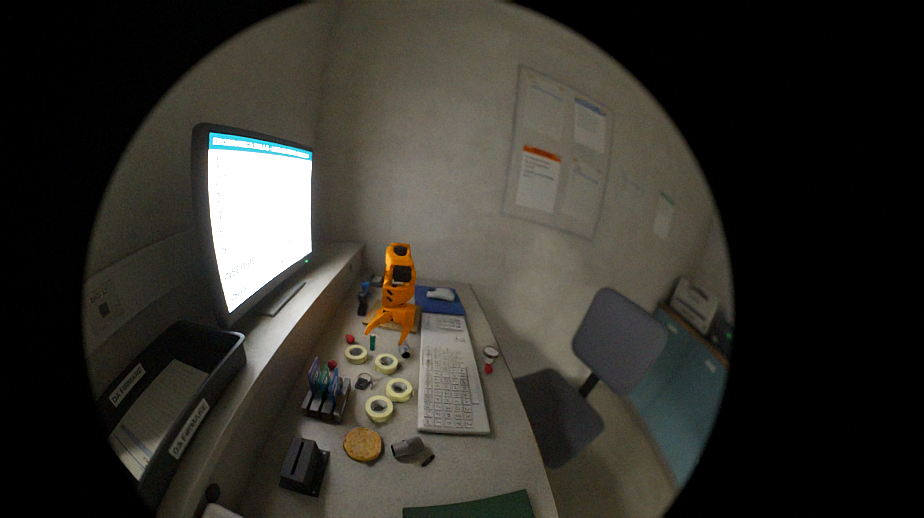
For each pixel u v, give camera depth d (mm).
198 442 181
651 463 792
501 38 492
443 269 1123
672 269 972
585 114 629
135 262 198
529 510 252
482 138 795
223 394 255
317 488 278
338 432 385
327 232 1044
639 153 660
